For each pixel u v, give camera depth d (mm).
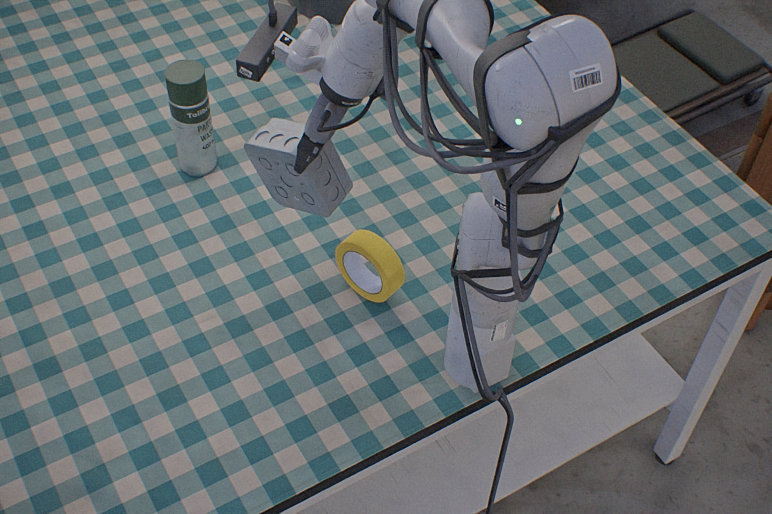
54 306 1480
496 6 2048
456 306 1312
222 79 1852
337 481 1331
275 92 1833
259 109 1799
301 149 1221
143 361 1420
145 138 1735
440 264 1568
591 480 2180
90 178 1663
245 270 1542
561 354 1460
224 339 1452
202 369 1415
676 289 1553
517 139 799
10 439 1327
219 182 1670
